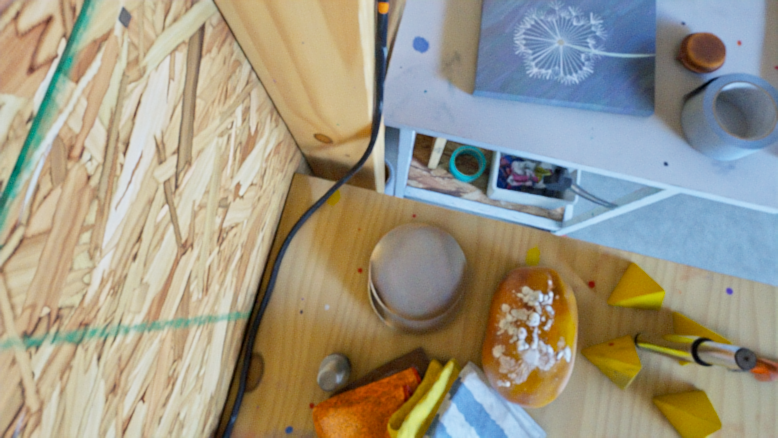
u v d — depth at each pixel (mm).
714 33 633
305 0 215
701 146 587
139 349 247
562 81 600
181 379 313
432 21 639
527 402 393
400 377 401
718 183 589
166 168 231
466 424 396
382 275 428
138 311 237
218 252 324
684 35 633
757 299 442
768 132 555
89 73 165
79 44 158
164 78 211
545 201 1116
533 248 453
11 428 168
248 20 245
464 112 611
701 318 438
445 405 395
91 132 173
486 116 610
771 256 1347
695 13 639
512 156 1227
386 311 431
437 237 436
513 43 611
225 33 259
